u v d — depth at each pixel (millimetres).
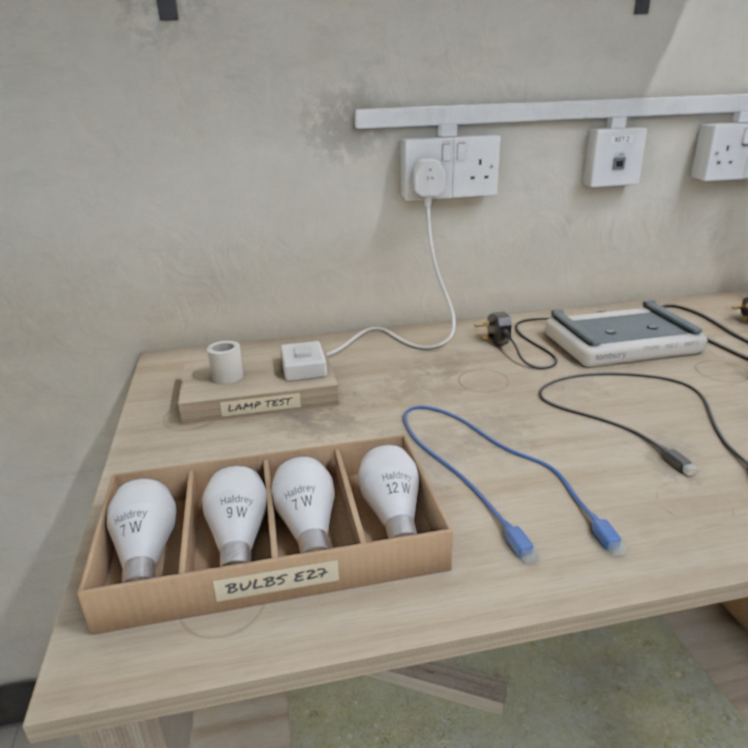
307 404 804
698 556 550
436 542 523
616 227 1067
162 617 496
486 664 1090
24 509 1060
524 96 939
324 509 562
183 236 922
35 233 878
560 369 893
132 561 515
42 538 1091
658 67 963
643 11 919
